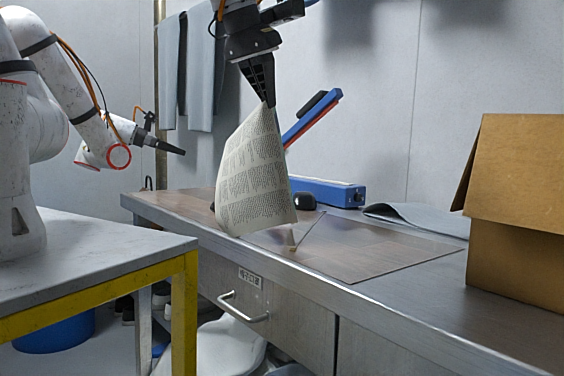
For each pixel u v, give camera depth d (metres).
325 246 0.675
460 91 1.007
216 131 1.930
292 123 1.500
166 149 1.316
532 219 0.435
